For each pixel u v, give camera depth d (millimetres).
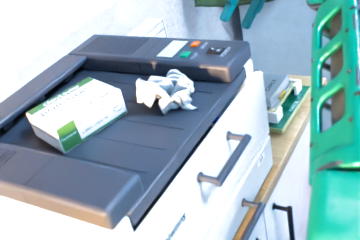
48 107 649
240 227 748
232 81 688
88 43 845
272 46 1558
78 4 975
